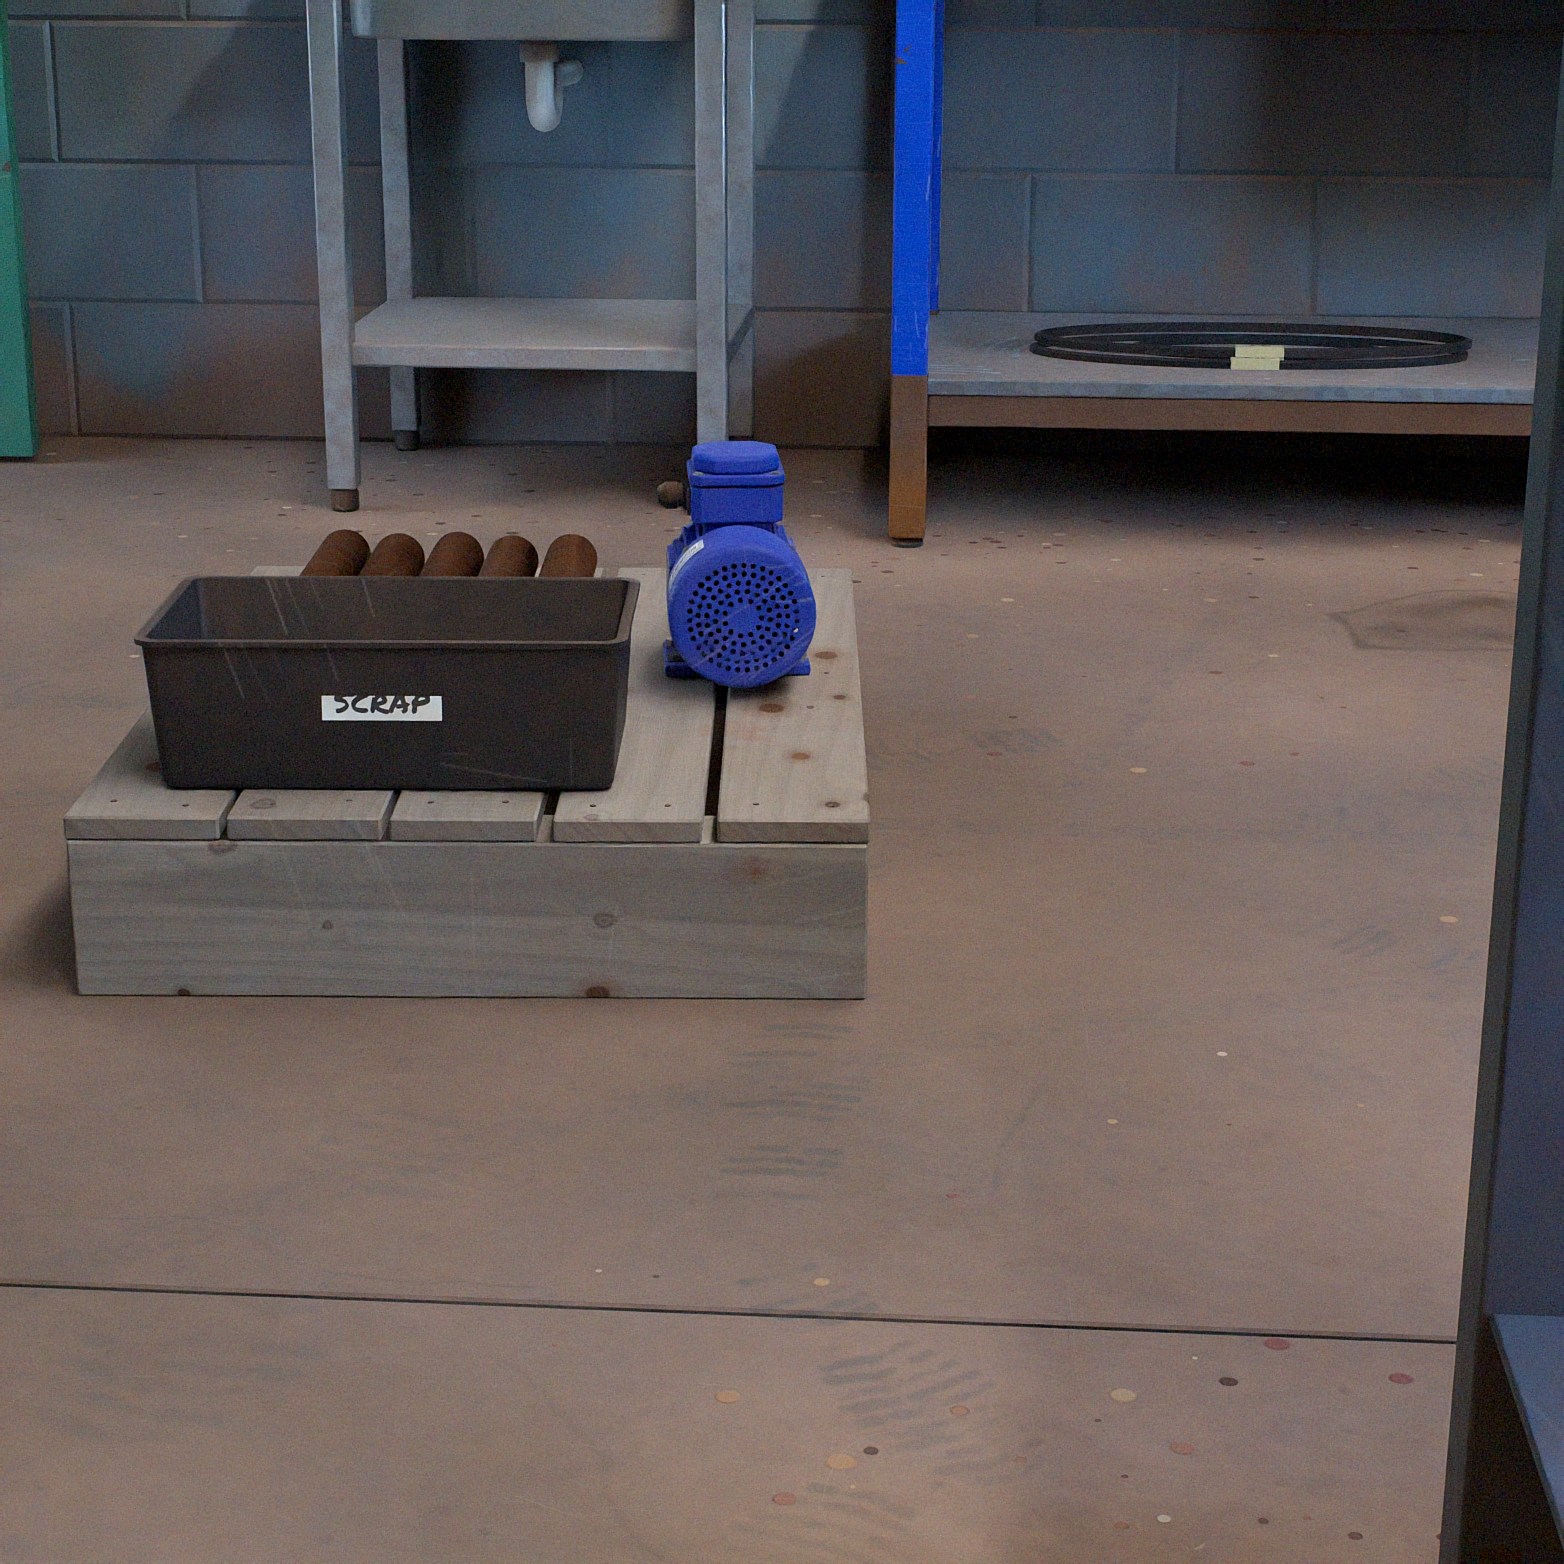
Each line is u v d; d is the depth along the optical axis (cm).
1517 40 397.1
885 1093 201.9
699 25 358.7
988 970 224.3
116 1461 155.3
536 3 363.7
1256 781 270.5
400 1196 186.1
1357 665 309.6
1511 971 123.4
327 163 367.5
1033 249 410.9
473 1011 216.1
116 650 314.4
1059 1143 194.0
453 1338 168.3
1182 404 356.0
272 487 396.2
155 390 427.1
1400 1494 152.4
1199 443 417.3
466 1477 153.8
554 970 217.8
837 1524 149.6
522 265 417.3
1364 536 368.8
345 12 408.5
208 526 373.0
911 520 360.7
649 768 226.2
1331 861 248.9
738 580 244.7
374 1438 157.6
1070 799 265.2
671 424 422.5
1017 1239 180.5
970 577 347.3
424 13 365.2
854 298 415.0
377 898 216.2
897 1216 183.5
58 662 309.7
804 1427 158.8
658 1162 191.1
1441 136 401.8
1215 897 240.2
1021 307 413.5
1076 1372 164.6
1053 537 367.9
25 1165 190.5
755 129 408.9
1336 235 406.9
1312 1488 153.0
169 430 428.7
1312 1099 201.0
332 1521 149.7
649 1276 175.7
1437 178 403.9
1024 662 310.5
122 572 348.8
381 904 216.3
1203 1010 216.6
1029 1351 167.0
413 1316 170.8
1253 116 402.9
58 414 429.4
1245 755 278.3
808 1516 150.3
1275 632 322.8
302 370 424.5
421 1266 176.9
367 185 415.5
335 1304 172.2
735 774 224.7
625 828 214.4
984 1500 151.8
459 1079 204.0
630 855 215.0
